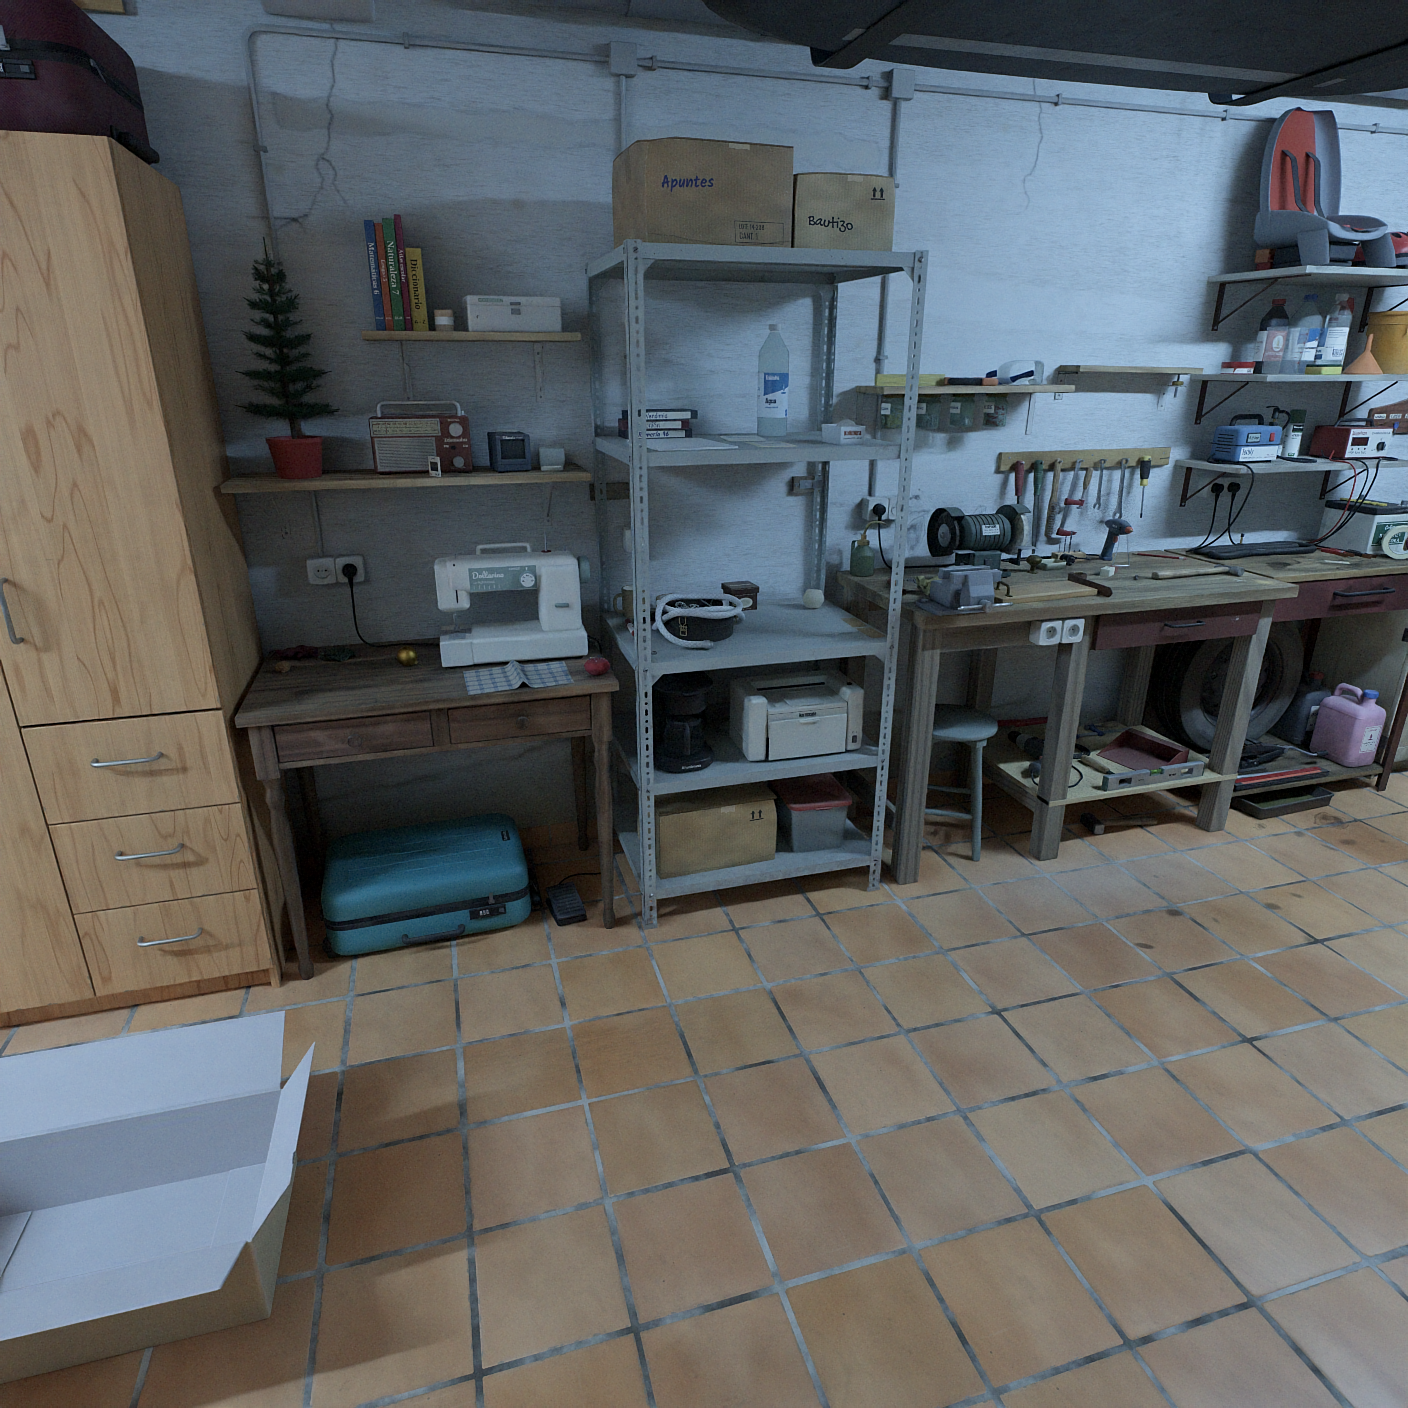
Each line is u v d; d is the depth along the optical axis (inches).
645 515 86.19
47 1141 66.44
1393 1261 64.45
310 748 85.55
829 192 83.83
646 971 95.09
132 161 70.92
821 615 108.95
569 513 106.32
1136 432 124.59
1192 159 113.58
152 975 87.57
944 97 102.62
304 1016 88.52
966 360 114.00
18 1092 67.67
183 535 75.62
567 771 117.35
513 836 105.11
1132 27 45.66
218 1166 71.02
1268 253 117.24
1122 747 128.69
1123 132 109.89
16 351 68.28
